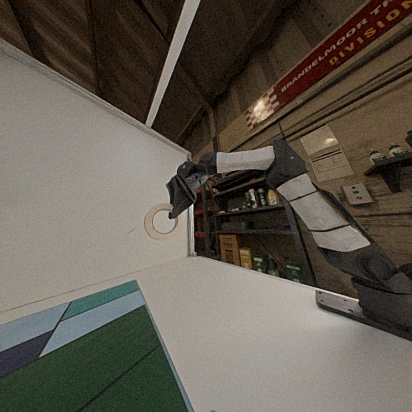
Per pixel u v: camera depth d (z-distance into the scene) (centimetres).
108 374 14.1
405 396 11.3
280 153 27.8
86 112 49.5
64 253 35.8
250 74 189.8
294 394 11.8
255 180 109.6
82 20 186.8
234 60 193.4
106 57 221.3
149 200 60.6
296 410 10.8
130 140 61.1
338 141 93.7
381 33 83.9
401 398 11.1
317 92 106.8
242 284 33.7
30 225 32.6
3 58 36.5
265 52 175.9
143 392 12.4
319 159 101.0
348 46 96.4
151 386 12.8
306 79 117.4
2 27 205.3
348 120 91.0
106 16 180.3
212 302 26.5
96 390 12.7
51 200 36.5
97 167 47.5
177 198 28.0
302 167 25.4
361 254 19.8
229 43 188.5
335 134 95.6
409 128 70.5
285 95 131.8
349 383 12.3
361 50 91.1
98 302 28.5
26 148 35.4
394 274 17.5
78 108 47.7
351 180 85.4
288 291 29.2
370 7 89.9
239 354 15.6
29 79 39.5
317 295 25.7
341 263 22.0
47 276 32.6
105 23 185.4
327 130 99.7
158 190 66.1
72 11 180.2
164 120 326.8
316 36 123.8
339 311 21.3
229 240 128.0
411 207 66.5
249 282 34.7
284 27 149.9
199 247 218.5
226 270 44.8
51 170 38.1
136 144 63.1
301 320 20.5
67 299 30.7
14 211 31.3
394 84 77.1
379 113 80.0
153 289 33.5
